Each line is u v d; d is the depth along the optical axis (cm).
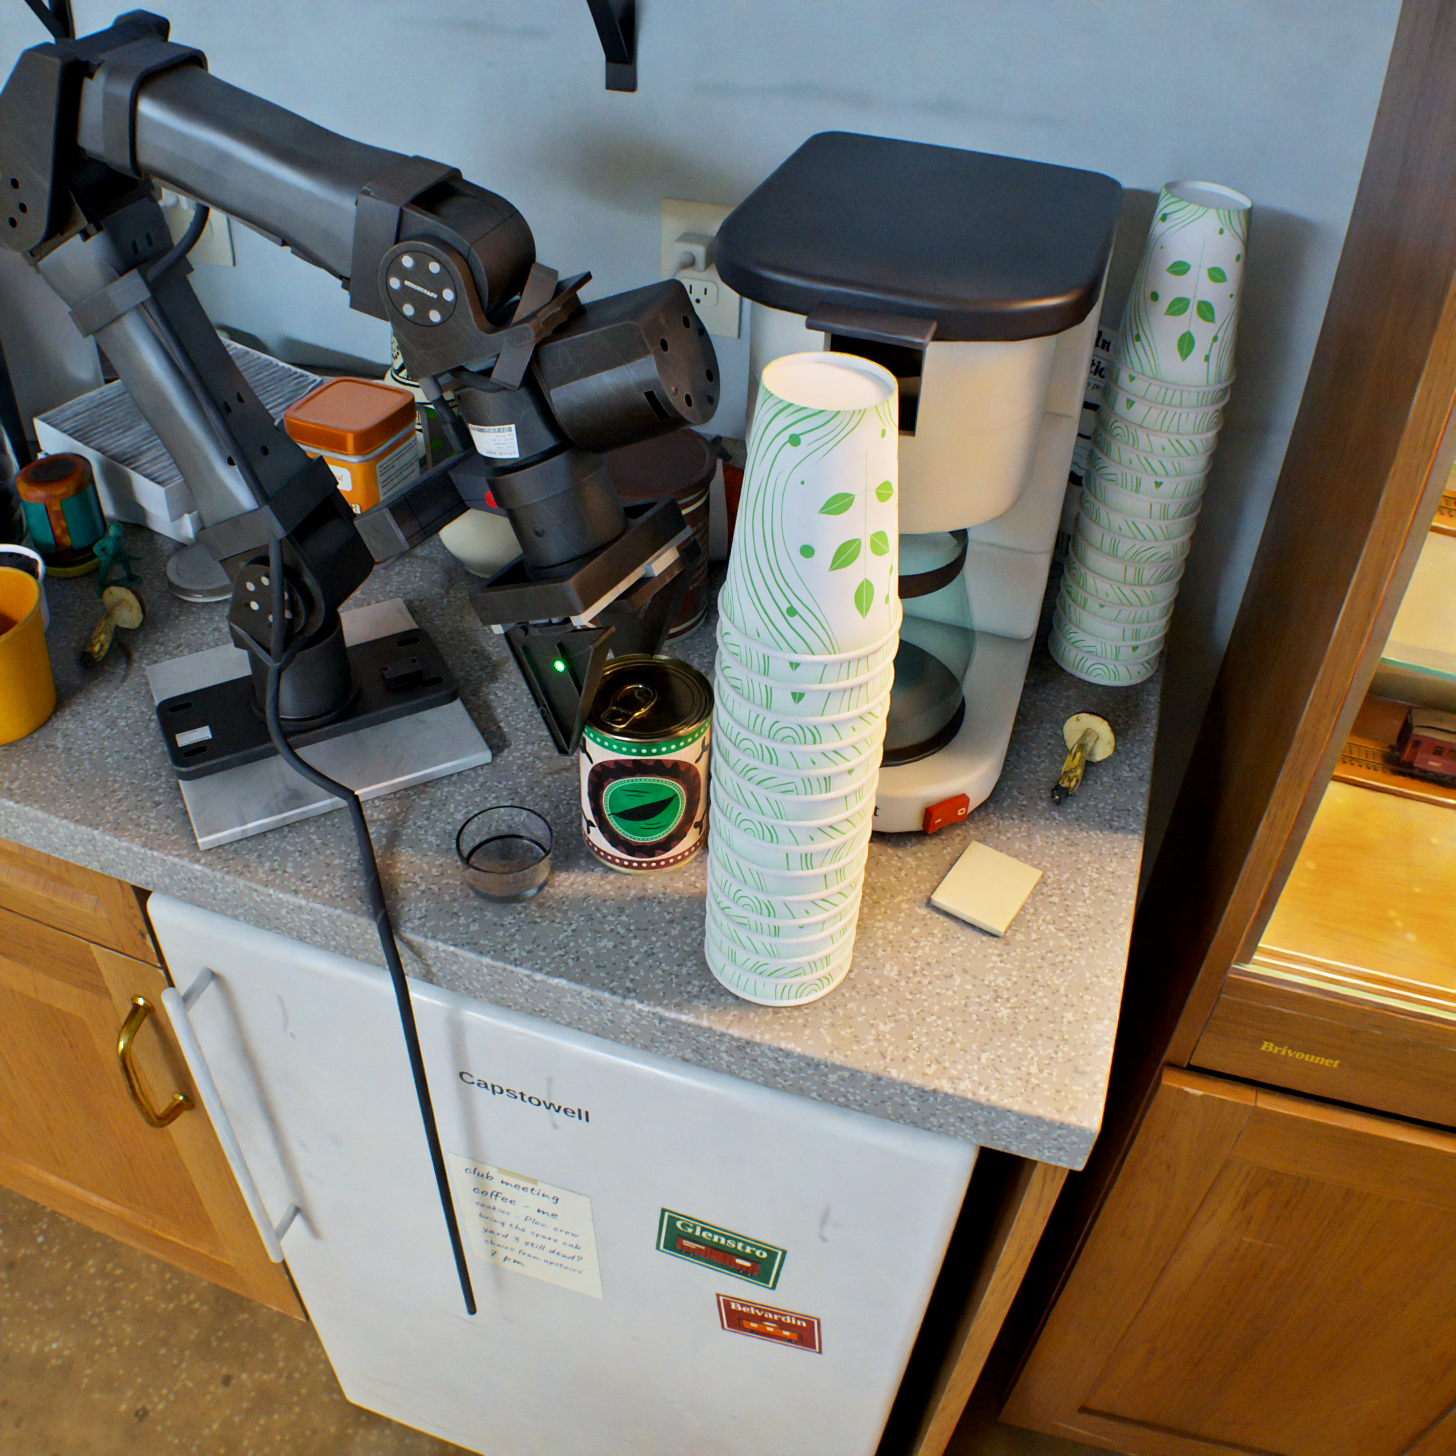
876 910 76.5
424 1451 135.8
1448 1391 108.0
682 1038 71.5
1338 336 86.5
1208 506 107.4
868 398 52.6
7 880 95.1
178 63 62.4
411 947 74.6
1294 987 86.6
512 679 91.3
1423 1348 104.9
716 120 101.0
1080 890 78.1
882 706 61.5
